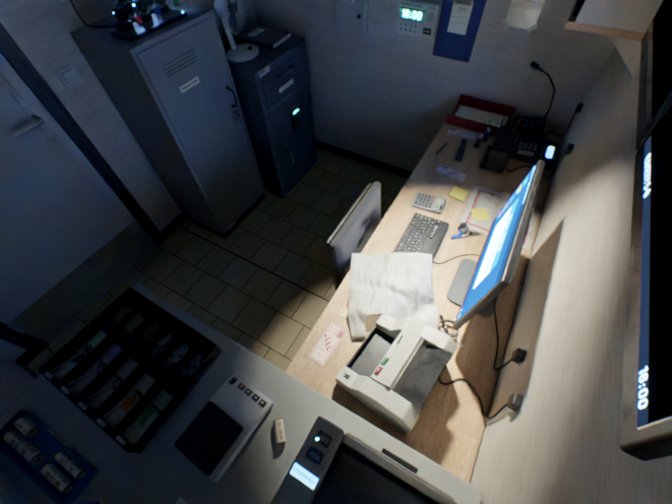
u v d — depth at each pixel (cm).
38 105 148.2
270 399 92.0
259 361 98.3
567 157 152.0
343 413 89.6
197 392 93.5
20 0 130.5
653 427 29.4
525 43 170.4
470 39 180.7
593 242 81.8
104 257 205.6
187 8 162.3
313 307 207.6
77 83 157.1
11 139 144.6
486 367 110.7
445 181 165.1
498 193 159.3
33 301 178.9
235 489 80.0
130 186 202.4
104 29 148.6
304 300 210.6
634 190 54.4
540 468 60.9
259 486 80.3
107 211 195.8
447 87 206.3
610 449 45.7
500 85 190.6
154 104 155.7
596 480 45.8
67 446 84.0
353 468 63.6
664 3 78.3
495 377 108.7
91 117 168.8
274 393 92.9
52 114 153.5
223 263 228.9
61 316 196.0
